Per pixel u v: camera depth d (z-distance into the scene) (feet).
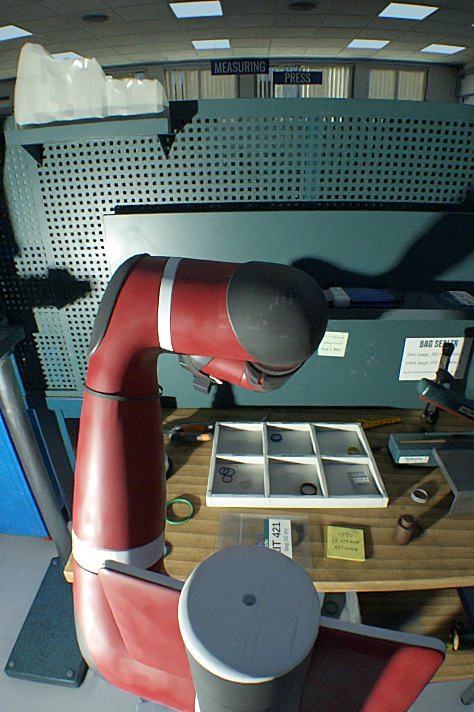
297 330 1.232
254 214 3.246
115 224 3.325
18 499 5.281
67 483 5.169
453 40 16.374
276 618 0.682
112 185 3.349
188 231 3.331
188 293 1.238
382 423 3.855
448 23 13.970
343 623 0.820
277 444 3.621
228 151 3.194
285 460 3.374
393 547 2.661
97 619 1.351
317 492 3.109
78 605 1.400
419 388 3.078
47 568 5.461
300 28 16.107
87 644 1.366
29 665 4.237
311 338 1.275
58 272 3.733
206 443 3.683
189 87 23.054
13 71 20.861
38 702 3.999
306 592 0.727
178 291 1.239
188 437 3.655
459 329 3.645
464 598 4.326
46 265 3.778
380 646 0.780
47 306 3.981
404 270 3.410
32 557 5.791
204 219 3.280
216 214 3.258
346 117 3.034
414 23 14.499
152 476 1.388
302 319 1.224
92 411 1.299
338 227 3.267
